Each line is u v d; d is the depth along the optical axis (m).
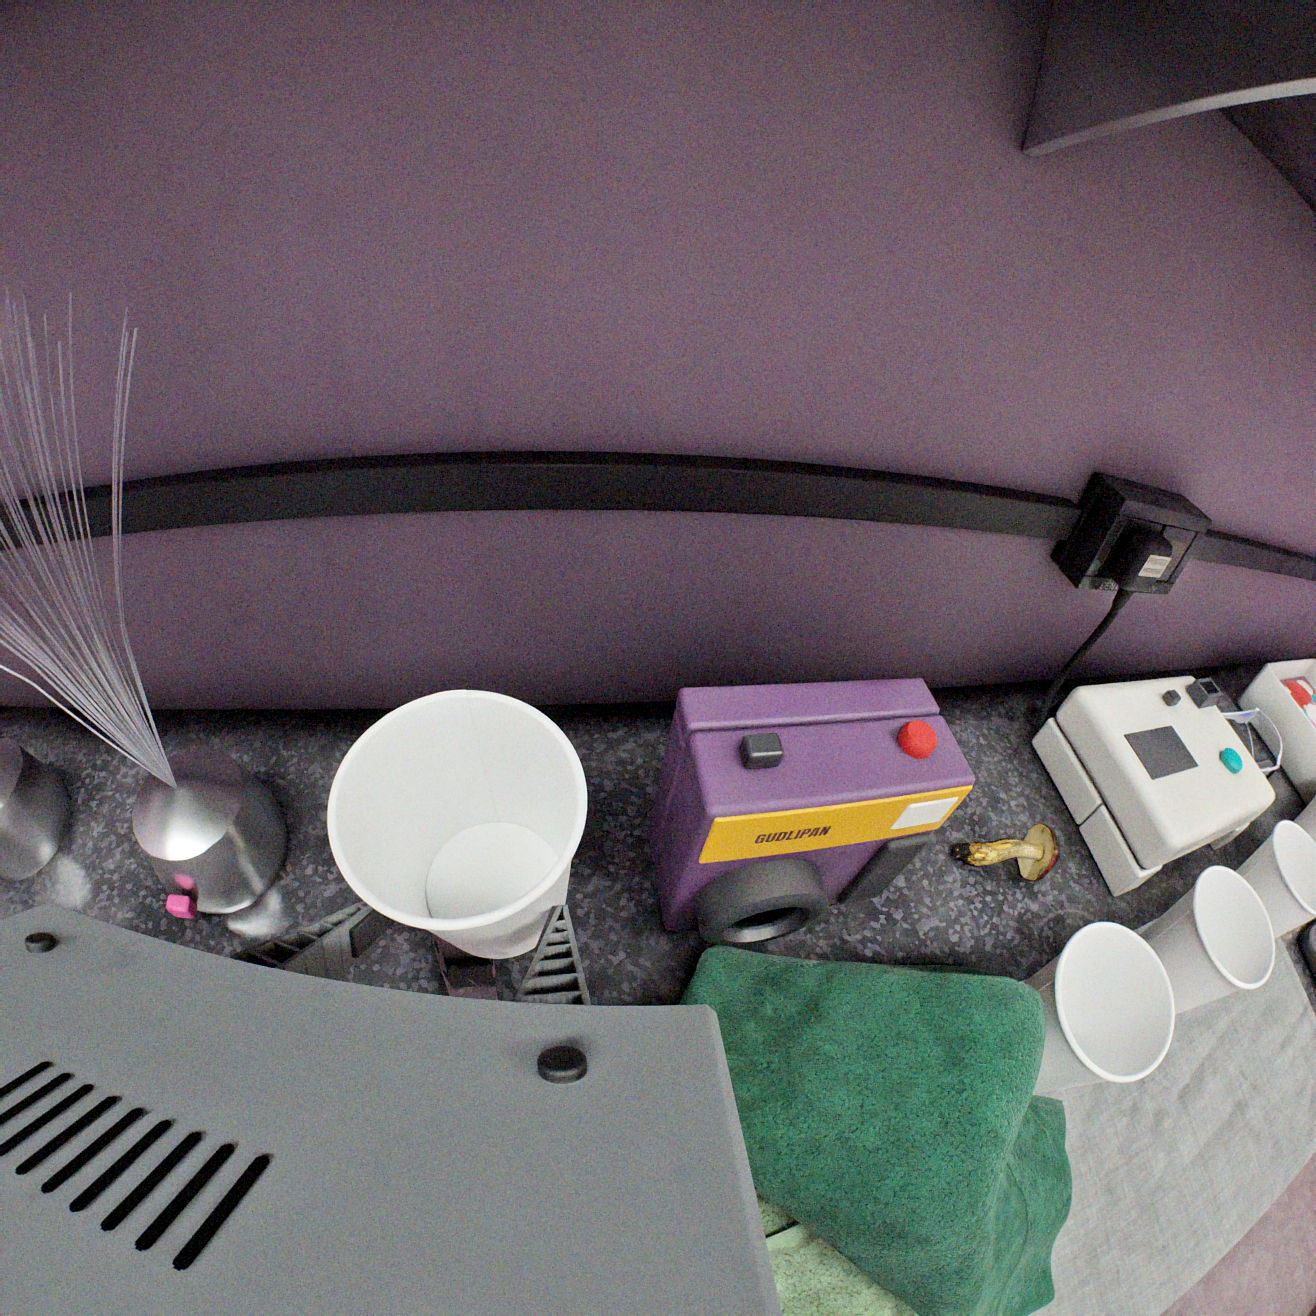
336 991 0.073
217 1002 0.063
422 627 0.322
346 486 0.241
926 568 0.345
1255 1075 0.195
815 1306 0.130
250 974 0.073
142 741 0.196
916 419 0.273
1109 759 0.318
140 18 0.086
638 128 0.170
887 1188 0.139
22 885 0.217
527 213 0.188
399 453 0.250
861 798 0.211
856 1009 0.205
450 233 0.188
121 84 0.103
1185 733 0.328
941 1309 0.112
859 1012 0.203
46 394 0.179
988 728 0.405
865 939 0.284
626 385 0.246
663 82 0.158
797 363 0.247
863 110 0.167
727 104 0.165
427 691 0.357
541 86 0.153
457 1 0.124
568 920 0.166
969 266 0.216
